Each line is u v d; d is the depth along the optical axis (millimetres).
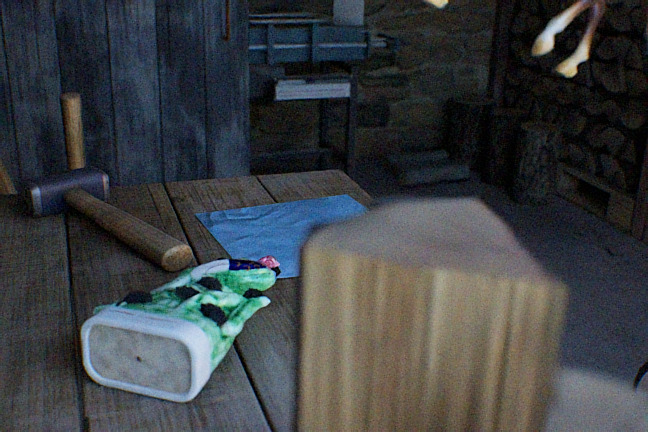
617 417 172
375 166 3840
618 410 175
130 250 825
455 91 3950
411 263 235
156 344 562
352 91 3123
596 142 3278
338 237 250
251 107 3634
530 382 240
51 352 632
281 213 938
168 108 2402
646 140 3091
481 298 233
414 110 3908
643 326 2390
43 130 2305
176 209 946
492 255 245
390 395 253
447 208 284
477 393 245
